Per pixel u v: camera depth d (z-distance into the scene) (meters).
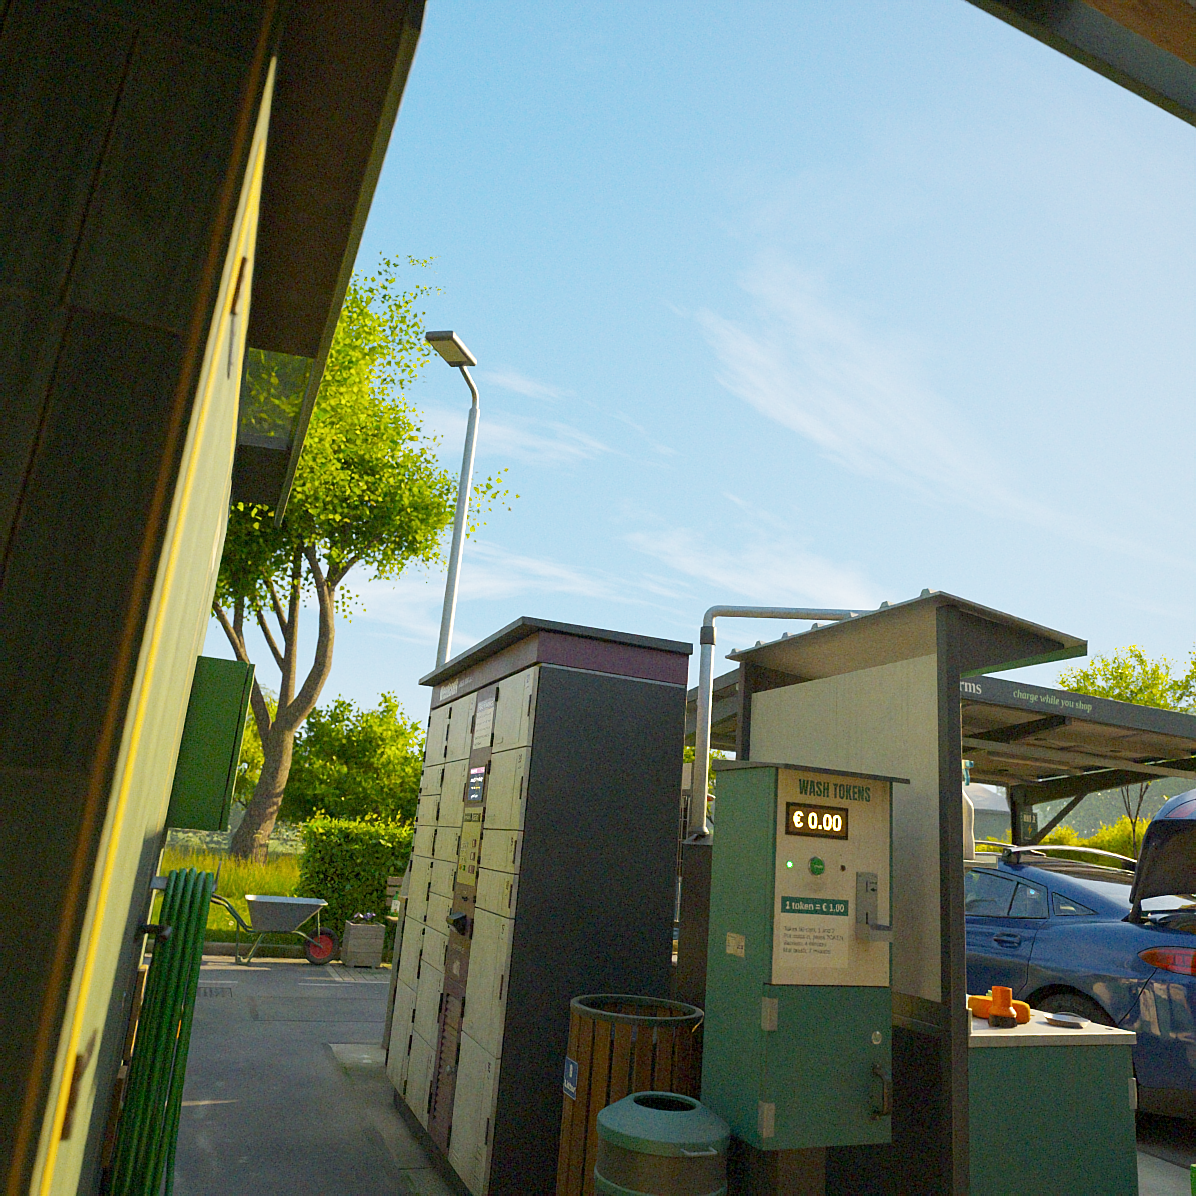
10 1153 0.722
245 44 1.007
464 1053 3.284
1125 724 8.803
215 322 0.935
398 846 9.739
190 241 0.937
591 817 3.265
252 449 2.429
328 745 19.727
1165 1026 4.489
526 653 3.427
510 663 3.597
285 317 1.782
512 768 3.343
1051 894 5.458
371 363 16.360
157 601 0.883
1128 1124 2.391
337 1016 6.187
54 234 0.885
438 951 3.840
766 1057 2.098
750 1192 2.239
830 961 2.217
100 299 0.889
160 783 1.534
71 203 0.897
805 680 3.558
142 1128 1.750
